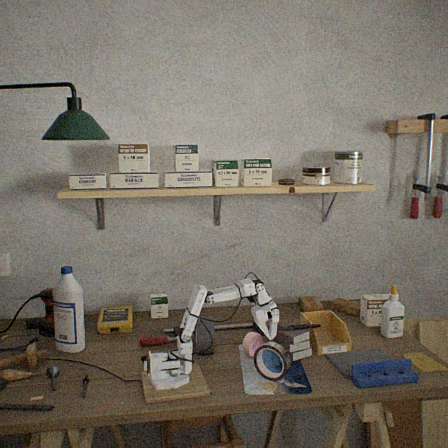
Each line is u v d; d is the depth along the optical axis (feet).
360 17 6.307
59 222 6.164
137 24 5.928
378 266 6.884
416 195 6.678
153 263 6.415
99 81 5.972
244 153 6.364
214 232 6.468
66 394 4.413
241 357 5.076
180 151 5.857
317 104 6.399
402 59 6.472
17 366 4.928
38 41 5.809
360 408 4.602
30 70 5.841
